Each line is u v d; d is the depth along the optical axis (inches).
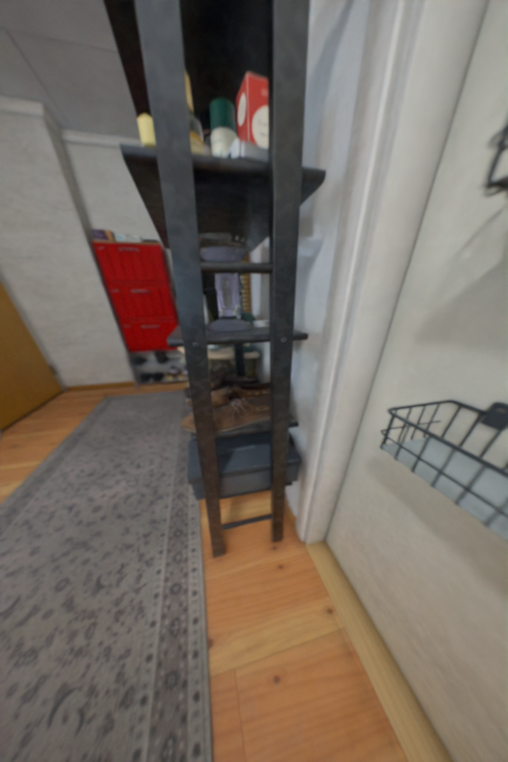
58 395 82.34
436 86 8.90
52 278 69.07
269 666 19.39
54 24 37.56
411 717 16.70
